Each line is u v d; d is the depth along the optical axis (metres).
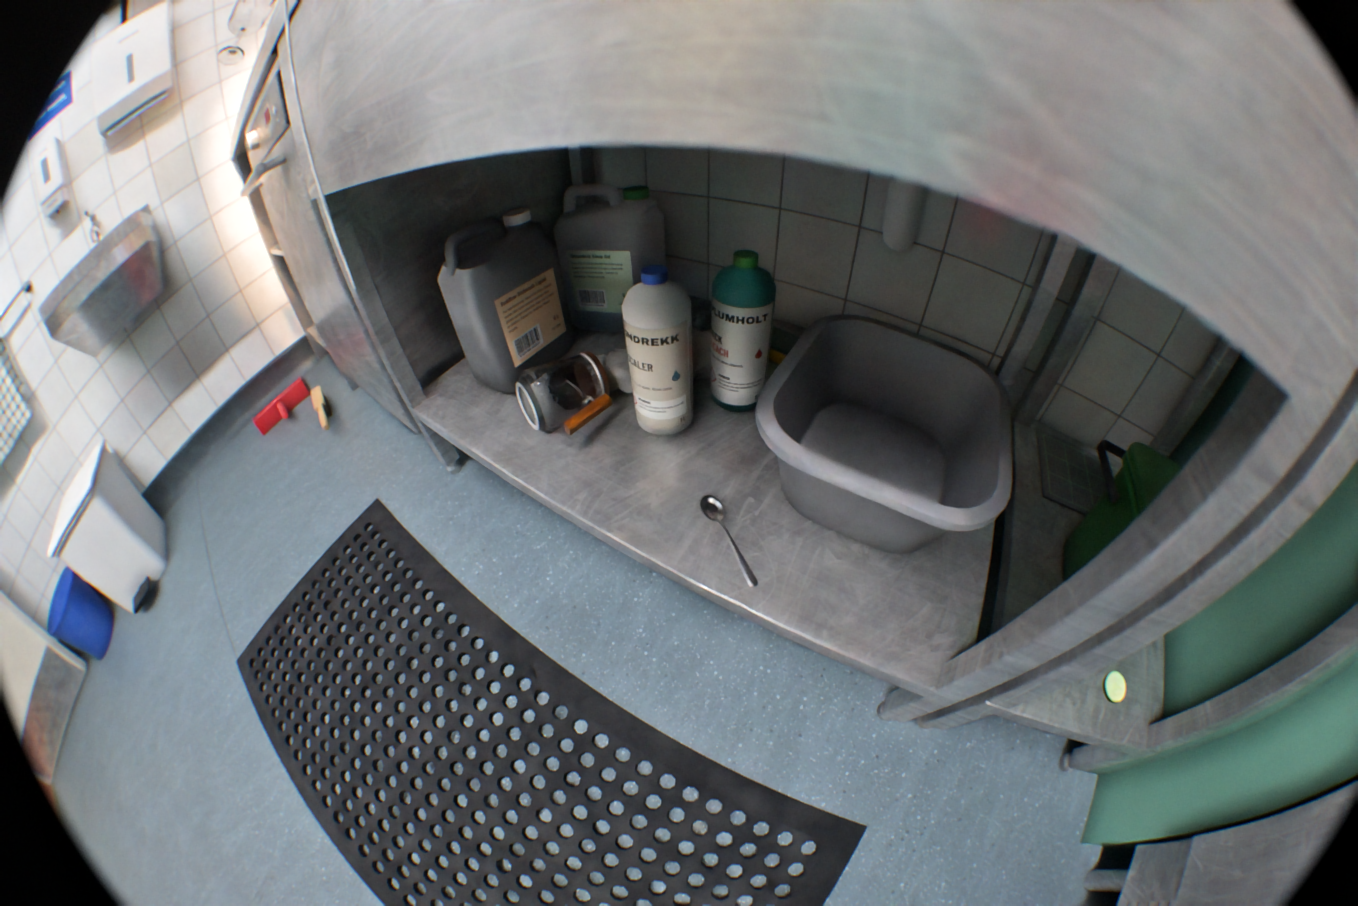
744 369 0.585
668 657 0.584
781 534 0.504
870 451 0.590
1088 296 0.439
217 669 0.419
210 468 0.809
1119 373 0.515
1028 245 0.501
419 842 0.335
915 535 0.422
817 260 0.737
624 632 0.610
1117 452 0.402
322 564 0.635
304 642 0.514
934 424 0.603
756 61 0.102
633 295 0.474
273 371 1.026
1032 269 0.521
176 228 0.464
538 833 0.381
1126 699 0.297
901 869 0.340
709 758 0.479
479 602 0.627
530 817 0.396
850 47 0.086
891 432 0.617
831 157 0.117
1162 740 0.220
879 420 0.635
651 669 0.571
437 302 0.679
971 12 0.058
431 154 0.200
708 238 0.824
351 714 0.449
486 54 0.134
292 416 0.971
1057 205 0.085
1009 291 0.570
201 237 0.571
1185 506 0.122
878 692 0.534
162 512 0.646
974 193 0.100
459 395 0.689
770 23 0.090
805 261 0.751
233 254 0.715
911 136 0.098
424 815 0.373
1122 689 0.304
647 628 0.616
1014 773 0.406
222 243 0.657
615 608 0.637
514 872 0.334
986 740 0.455
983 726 0.472
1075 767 0.353
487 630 0.589
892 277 0.681
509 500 0.778
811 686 0.549
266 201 0.523
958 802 0.396
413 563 0.658
